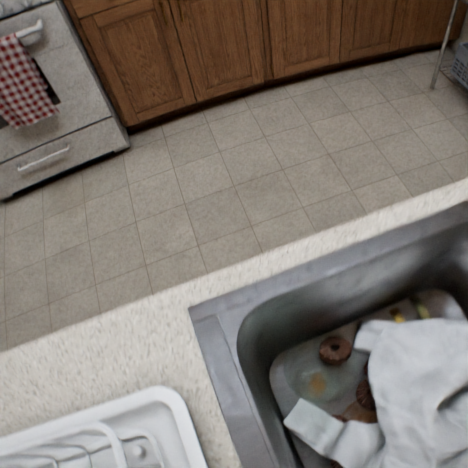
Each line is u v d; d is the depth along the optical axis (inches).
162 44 56.89
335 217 61.24
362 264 17.31
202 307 16.48
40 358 15.61
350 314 22.53
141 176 67.27
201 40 58.98
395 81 77.41
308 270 17.13
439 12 71.23
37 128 55.67
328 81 77.78
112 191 66.00
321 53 70.62
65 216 63.96
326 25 65.46
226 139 70.51
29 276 58.41
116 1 47.50
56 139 59.39
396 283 21.29
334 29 66.53
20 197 66.95
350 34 68.76
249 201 63.39
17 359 15.60
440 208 18.57
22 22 41.60
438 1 68.61
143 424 14.15
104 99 57.58
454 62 68.20
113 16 49.20
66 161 63.97
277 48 66.03
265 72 70.70
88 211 64.16
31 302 56.09
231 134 71.09
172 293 16.99
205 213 62.64
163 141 71.25
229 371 15.13
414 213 18.48
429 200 18.84
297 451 19.92
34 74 46.02
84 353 15.72
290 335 21.43
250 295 16.67
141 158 69.44
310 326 21.47
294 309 18.48
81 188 66.86
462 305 23.28
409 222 18.12
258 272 17.31
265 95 76.22
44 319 54.63
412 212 18.51
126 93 61.57
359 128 70.60
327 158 67.20
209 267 57.91
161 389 14.19
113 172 68.20
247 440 13.82
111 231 61.86
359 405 21.20
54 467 13.24
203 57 61.99
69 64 49.51
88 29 49.14
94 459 13.45
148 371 15.31
